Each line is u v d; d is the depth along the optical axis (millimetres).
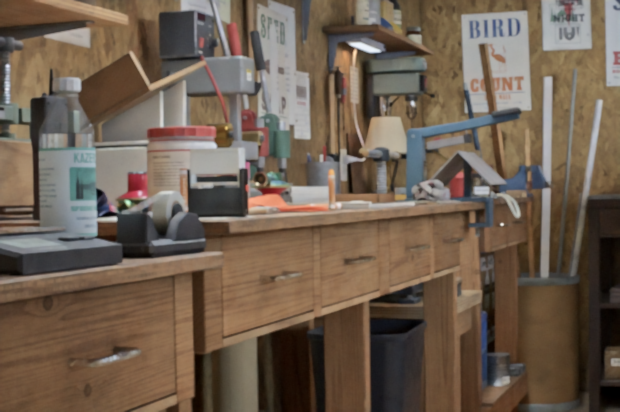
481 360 4229
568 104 5615
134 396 1378
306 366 3552
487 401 4262
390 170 4820
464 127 3347
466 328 3986
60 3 2063
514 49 5685
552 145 5640
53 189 1365
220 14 3440
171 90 2570
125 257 1442
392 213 2371
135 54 2932
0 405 1112
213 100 3391
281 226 1765
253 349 3128
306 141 4159
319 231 2134
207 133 1905
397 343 3061
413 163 3381
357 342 2547
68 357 1237
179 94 2564
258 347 3698
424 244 2899
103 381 1308
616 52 5542
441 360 3432
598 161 5577
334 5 4488
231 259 1746
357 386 2549
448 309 3424
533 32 5658
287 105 3974
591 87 5581
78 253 1230
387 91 4773
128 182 2002
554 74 5632
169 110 2572
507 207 4553
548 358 5121
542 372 5122
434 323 3437
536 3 5651
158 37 3055
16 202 1784
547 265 5117
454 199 3327
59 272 1189
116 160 2402
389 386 3065
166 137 1888
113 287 1335
